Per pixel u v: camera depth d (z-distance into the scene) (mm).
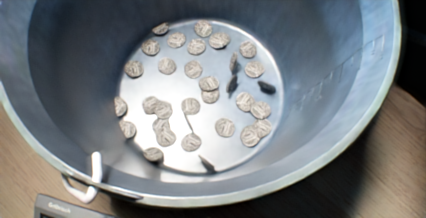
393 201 412
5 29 243
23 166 434
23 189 424
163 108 447
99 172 187
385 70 217
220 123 441
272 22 438
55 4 311
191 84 463
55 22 315
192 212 415
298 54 410
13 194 421
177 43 481
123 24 434
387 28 234
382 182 421
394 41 222
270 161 266
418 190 415
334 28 321
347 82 266
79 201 420
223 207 417
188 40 485
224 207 417
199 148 435
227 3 461
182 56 477
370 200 414
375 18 252
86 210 387
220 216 413
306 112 346
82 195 190
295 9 386
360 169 428
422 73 1301
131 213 415
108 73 435
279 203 417
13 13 254
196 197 191
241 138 435
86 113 342
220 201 190
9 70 232
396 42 222
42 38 293
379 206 411
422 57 1327
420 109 453
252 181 206
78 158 217
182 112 451
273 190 191
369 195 416
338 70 301
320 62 352
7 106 210
